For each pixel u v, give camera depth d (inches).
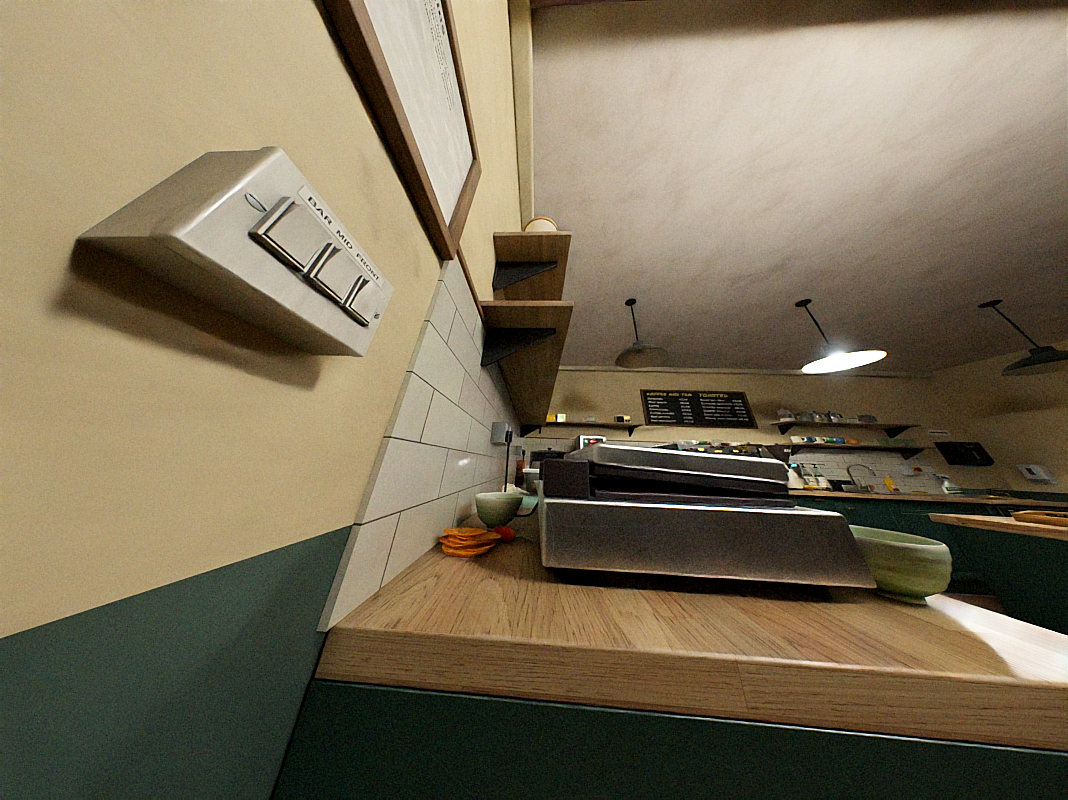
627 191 46.34
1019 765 5.29
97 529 3.16
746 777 5.36
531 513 21.48
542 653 6.39
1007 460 97.15
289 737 5.91
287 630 5.73
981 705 5.70
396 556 9.68
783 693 5.91
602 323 89.05
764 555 9.48
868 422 103.43
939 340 90.86
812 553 9.45
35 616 2.79
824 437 107.67
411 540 10.82
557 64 32.02
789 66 31.42
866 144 38.44
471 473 20.46
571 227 53.78
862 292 69.02
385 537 8.89
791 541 9.66
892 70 31.40
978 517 33.76
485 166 21.03
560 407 119.23
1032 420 92.64
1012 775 5.24
